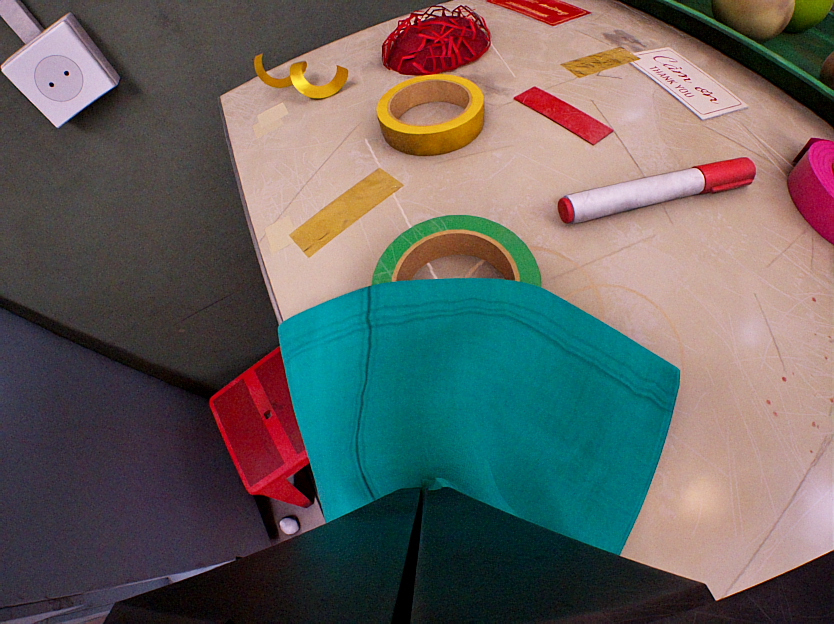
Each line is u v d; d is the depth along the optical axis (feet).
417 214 0.663
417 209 0.668
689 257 0.550
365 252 0.643
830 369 0.423
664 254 0.559
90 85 0.891
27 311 1.438
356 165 0.746
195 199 1.595
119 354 2.077
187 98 1.211
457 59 0.861
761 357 0.458
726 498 0.388
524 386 0.455
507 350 0.449
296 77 0.842
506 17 0.988
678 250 0.559
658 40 0.860
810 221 0.532
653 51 0.823
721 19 0.789
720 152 0.642
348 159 0.759
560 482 0.435
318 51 1.037
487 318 0.465
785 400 0.423
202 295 2.110
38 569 0.917
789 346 0.454
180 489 2.054
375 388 0.447
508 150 0.706
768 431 0.411
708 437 0.429
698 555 0.365
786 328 0.467
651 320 0.516
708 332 0.492
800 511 0.353
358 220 0.677
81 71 0.840
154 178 1.392
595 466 0.435
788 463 0.385
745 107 0.692
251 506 2.729
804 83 0.638
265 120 0.890
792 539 0.340
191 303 2.109
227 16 1.044
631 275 0.553
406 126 0.690
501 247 0.539
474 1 1.074
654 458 0.421
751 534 0.359
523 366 0.455
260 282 2.295
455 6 1.068
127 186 1.341
